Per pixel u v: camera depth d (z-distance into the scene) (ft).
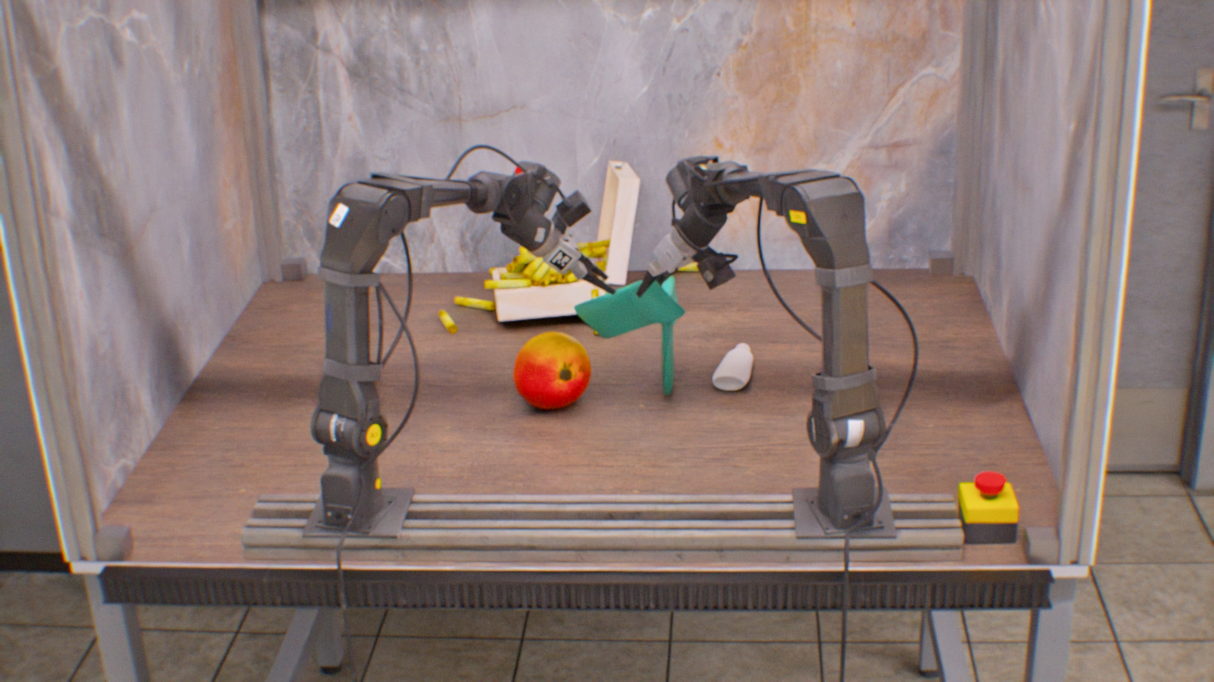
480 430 7.860
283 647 10.022
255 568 6.735
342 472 6.588
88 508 6.698
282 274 9.808
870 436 6.517
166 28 8.044
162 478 7.485
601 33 9.202
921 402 7.997
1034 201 7.659
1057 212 7.131
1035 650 6.760
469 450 7.667
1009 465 7.357
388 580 6.624
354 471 6.620
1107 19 5.598
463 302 9.326
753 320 9.029
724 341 8.770
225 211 9.075
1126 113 5.731
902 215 9.568
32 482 11.680
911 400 8.022
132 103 7.576
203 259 8.679
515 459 7.569
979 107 9.131
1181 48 11.732
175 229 8.217
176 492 7.354
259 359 8.738
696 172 7.090
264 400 8.250
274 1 9.215
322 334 9.034
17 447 11.562
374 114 9.476
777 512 6.799
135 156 7.625
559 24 9.193
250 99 9.370
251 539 6.739
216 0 8.867
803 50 9.181
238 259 9.329
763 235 9.669
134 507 7.230
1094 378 6.211
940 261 9.546
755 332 8.871
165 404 8.056
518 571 6.664
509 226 7.411
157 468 7.580
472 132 9.493
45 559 12.233
